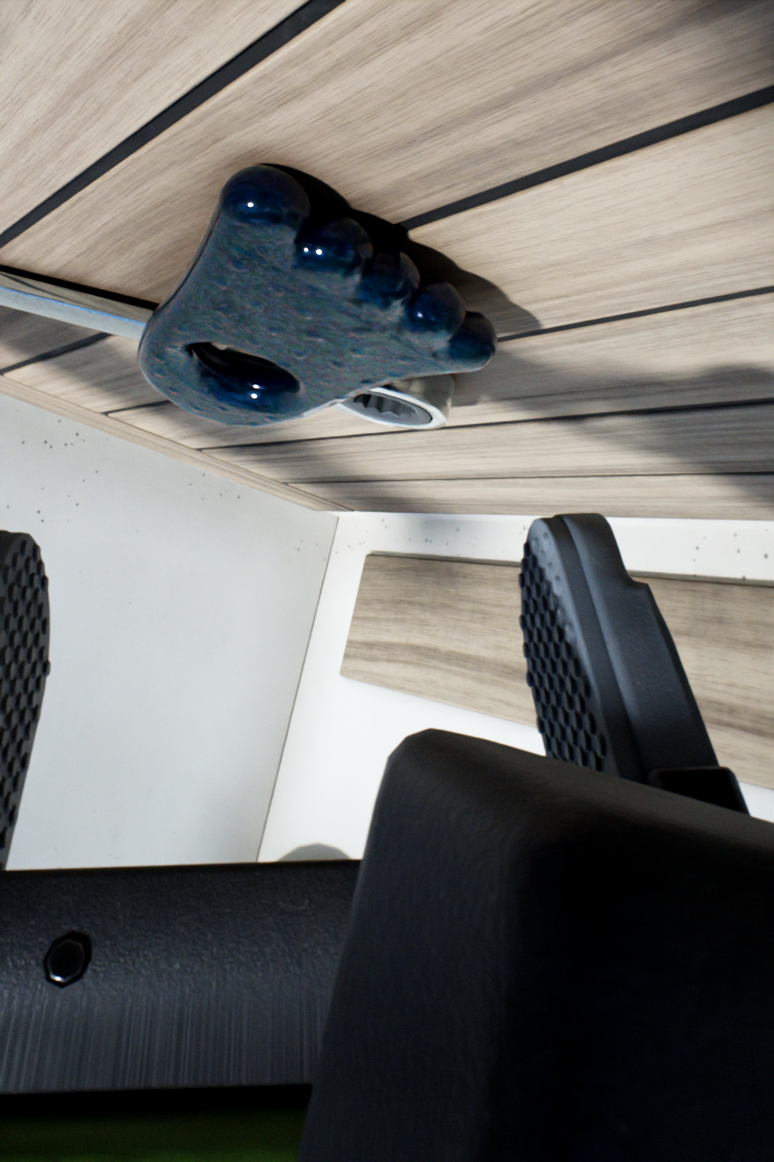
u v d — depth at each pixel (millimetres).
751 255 172
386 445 369
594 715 134
